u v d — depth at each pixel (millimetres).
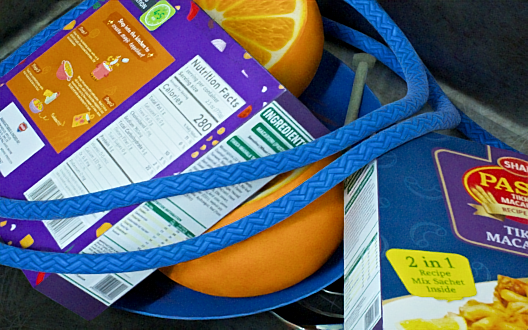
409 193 536
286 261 572
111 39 595
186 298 621
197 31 570
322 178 535
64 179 558
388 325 479
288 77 631
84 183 551
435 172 551
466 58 702
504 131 711
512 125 712
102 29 602
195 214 545
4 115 602
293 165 533
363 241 531
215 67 552
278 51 627
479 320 495
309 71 644
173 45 572
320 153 537
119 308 608
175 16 582
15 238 552
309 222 568
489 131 710
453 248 520
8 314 623
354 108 683
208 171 522
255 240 561
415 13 701
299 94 654
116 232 532
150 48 578
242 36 635
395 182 539
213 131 531
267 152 541
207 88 547
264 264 570
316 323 633
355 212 553
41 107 592
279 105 528
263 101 527
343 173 536
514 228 540
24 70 613
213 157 530
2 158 585
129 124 558
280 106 528
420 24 705
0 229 560
